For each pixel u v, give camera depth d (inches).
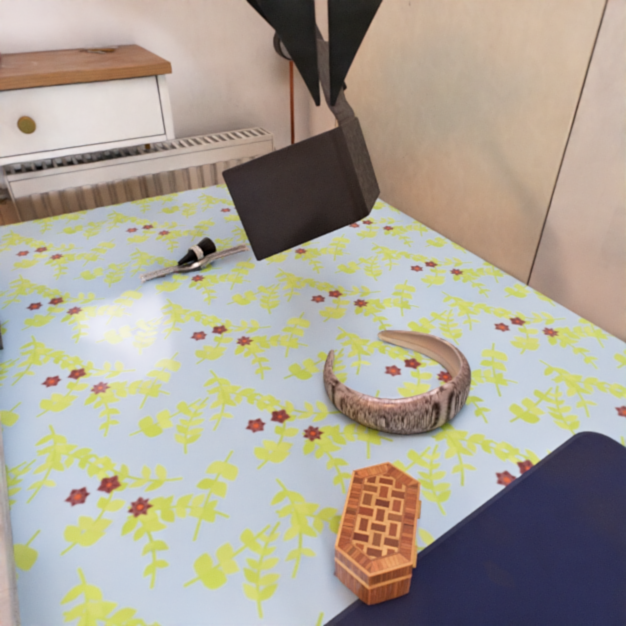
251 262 30.33
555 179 31.29
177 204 37.24
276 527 16.42
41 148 35.98
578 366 22.75
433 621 14.01
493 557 15.48
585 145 29.00
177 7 43.88
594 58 27.23
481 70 33.78
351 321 25.51
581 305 32.14
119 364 22.88
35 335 24.61
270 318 25.73
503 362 22.97
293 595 14.69
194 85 47.71
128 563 15.46
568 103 29.18
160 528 16.40
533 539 15.95
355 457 18.68
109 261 30.44
